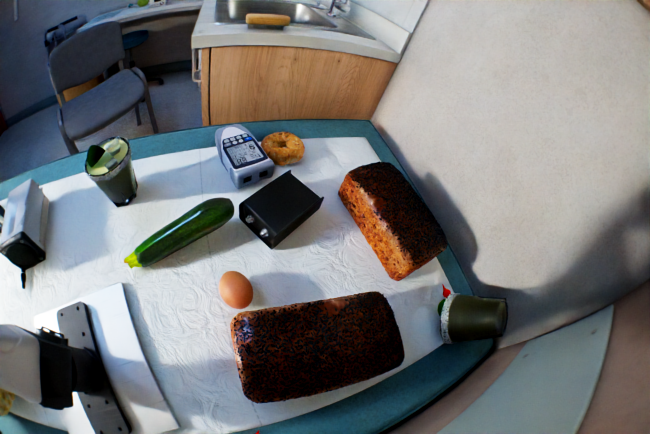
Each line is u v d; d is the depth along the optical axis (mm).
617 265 184
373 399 283
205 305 301
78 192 308
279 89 548
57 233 253
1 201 191
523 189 361
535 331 337
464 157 477
